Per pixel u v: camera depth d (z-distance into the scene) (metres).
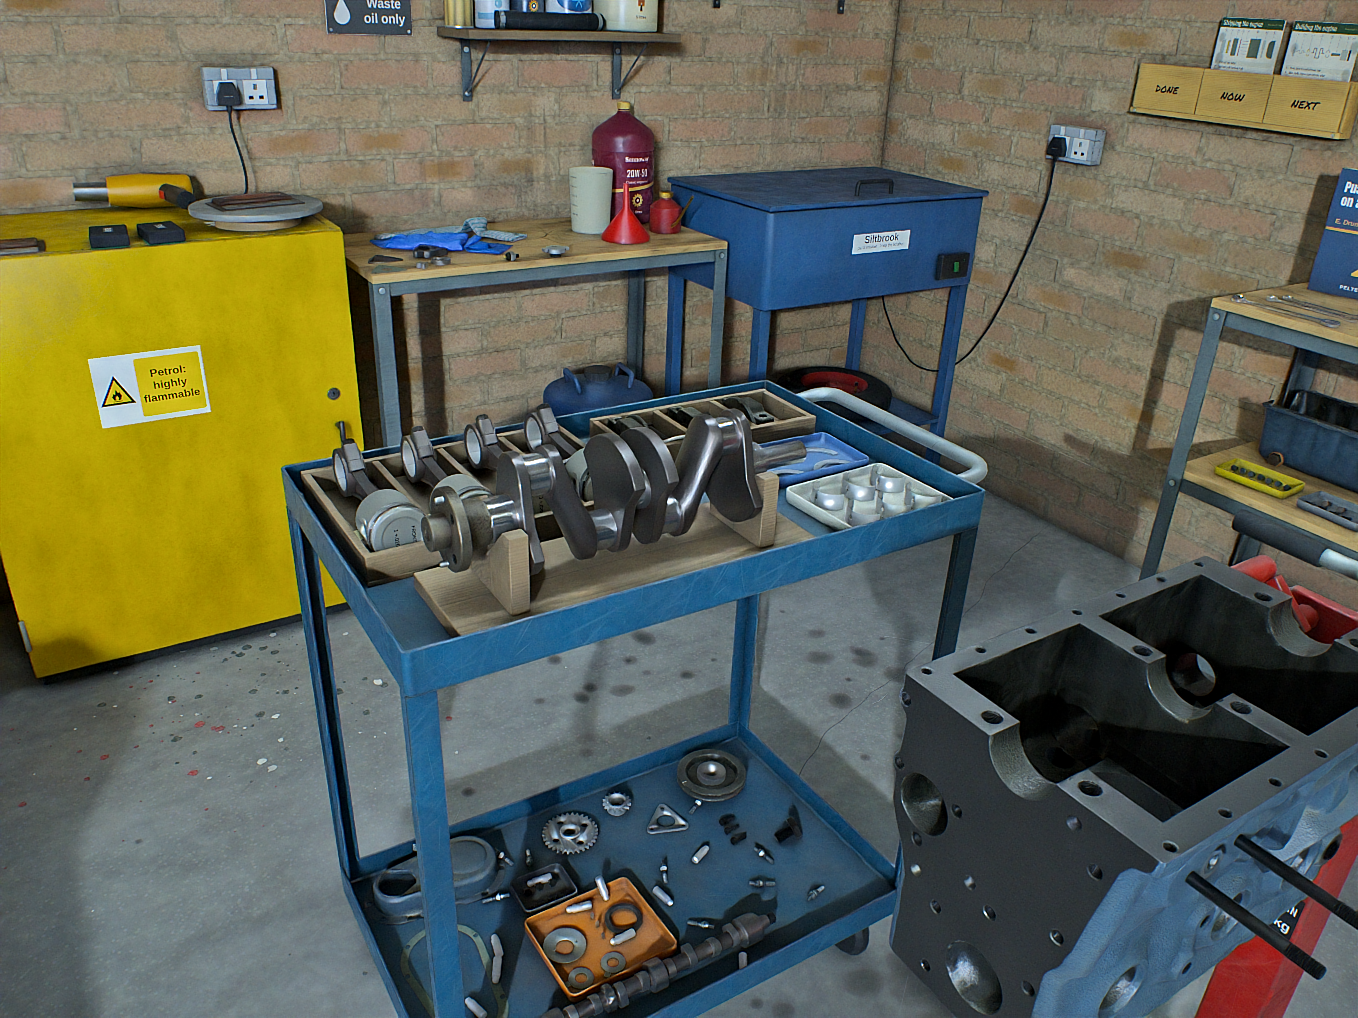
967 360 3.182
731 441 1.083
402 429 2.802
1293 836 0.661
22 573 2.001
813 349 3.481
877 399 3.098
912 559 2.800
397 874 1.532
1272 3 2.203
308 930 1.616
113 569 2.093
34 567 2.009
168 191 2.147
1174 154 2.471
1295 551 1.039
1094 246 2.714
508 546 0.951
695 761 1.767
